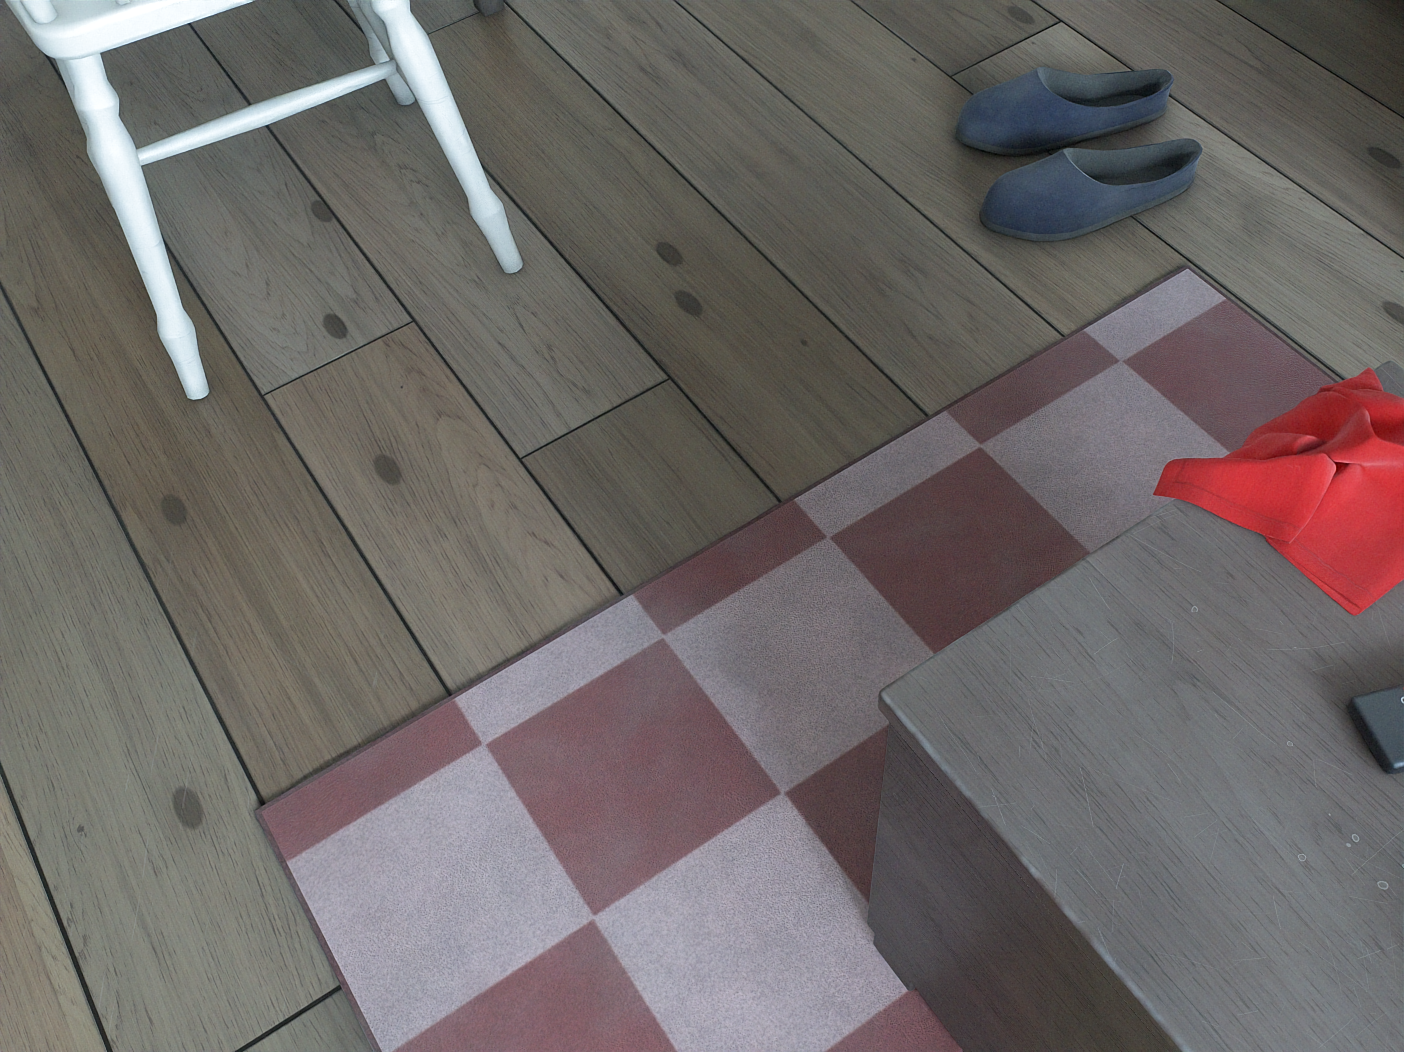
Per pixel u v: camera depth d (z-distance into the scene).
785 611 1.323
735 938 1.142
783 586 1.340
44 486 1.477
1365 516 0.831
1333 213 1.600
